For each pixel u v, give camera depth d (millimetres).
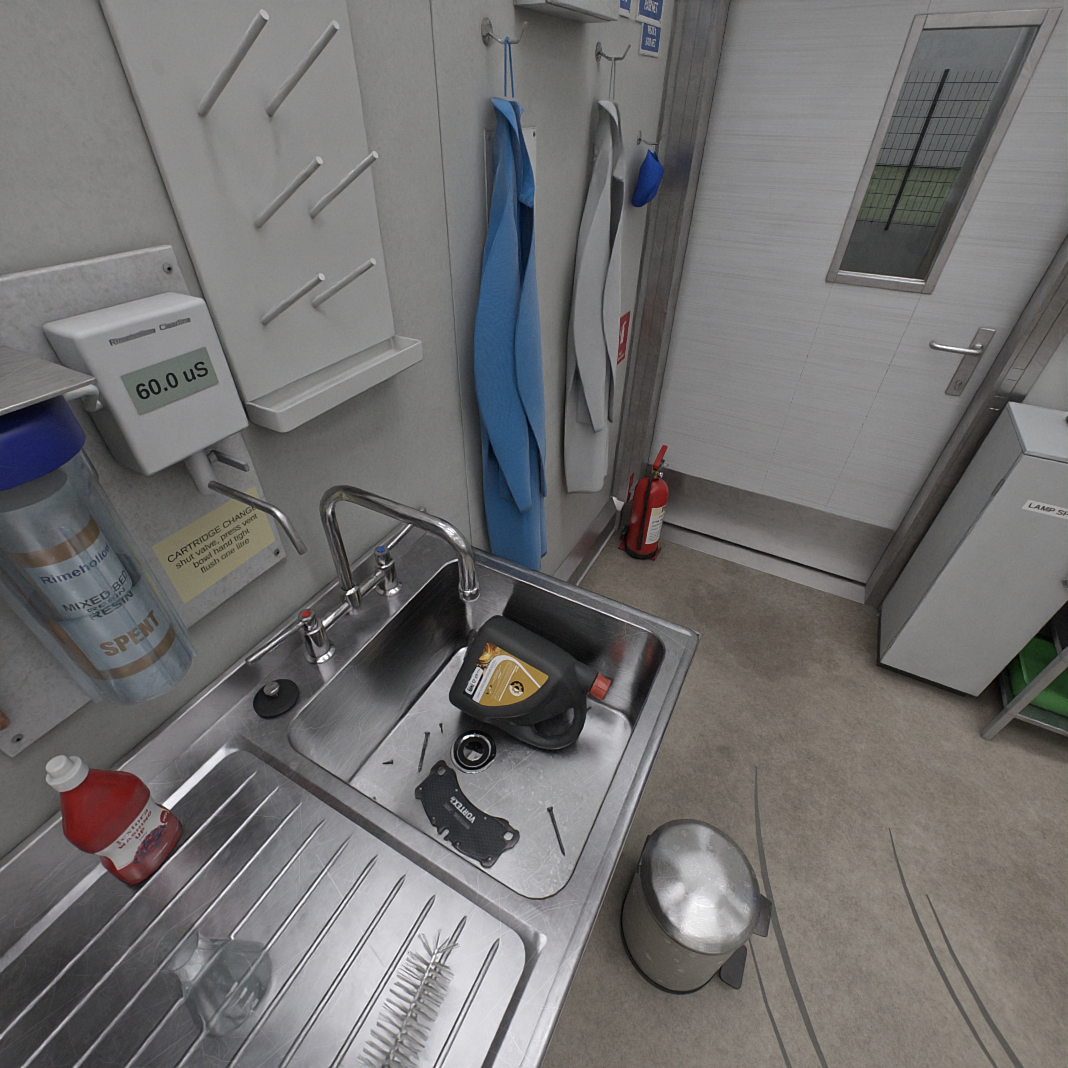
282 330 705
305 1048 537
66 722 629
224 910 628
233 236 611
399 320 913
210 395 586
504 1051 532
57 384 407
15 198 455
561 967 583
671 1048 1183
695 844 1154
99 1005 561
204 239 585
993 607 1632
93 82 476
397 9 724
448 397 1113
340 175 709
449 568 1104
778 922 1366
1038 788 1641
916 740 1762
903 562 2063
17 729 572
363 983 577
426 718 1107
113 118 496
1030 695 1608
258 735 794
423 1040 542
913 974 1287
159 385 535
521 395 1159
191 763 760
